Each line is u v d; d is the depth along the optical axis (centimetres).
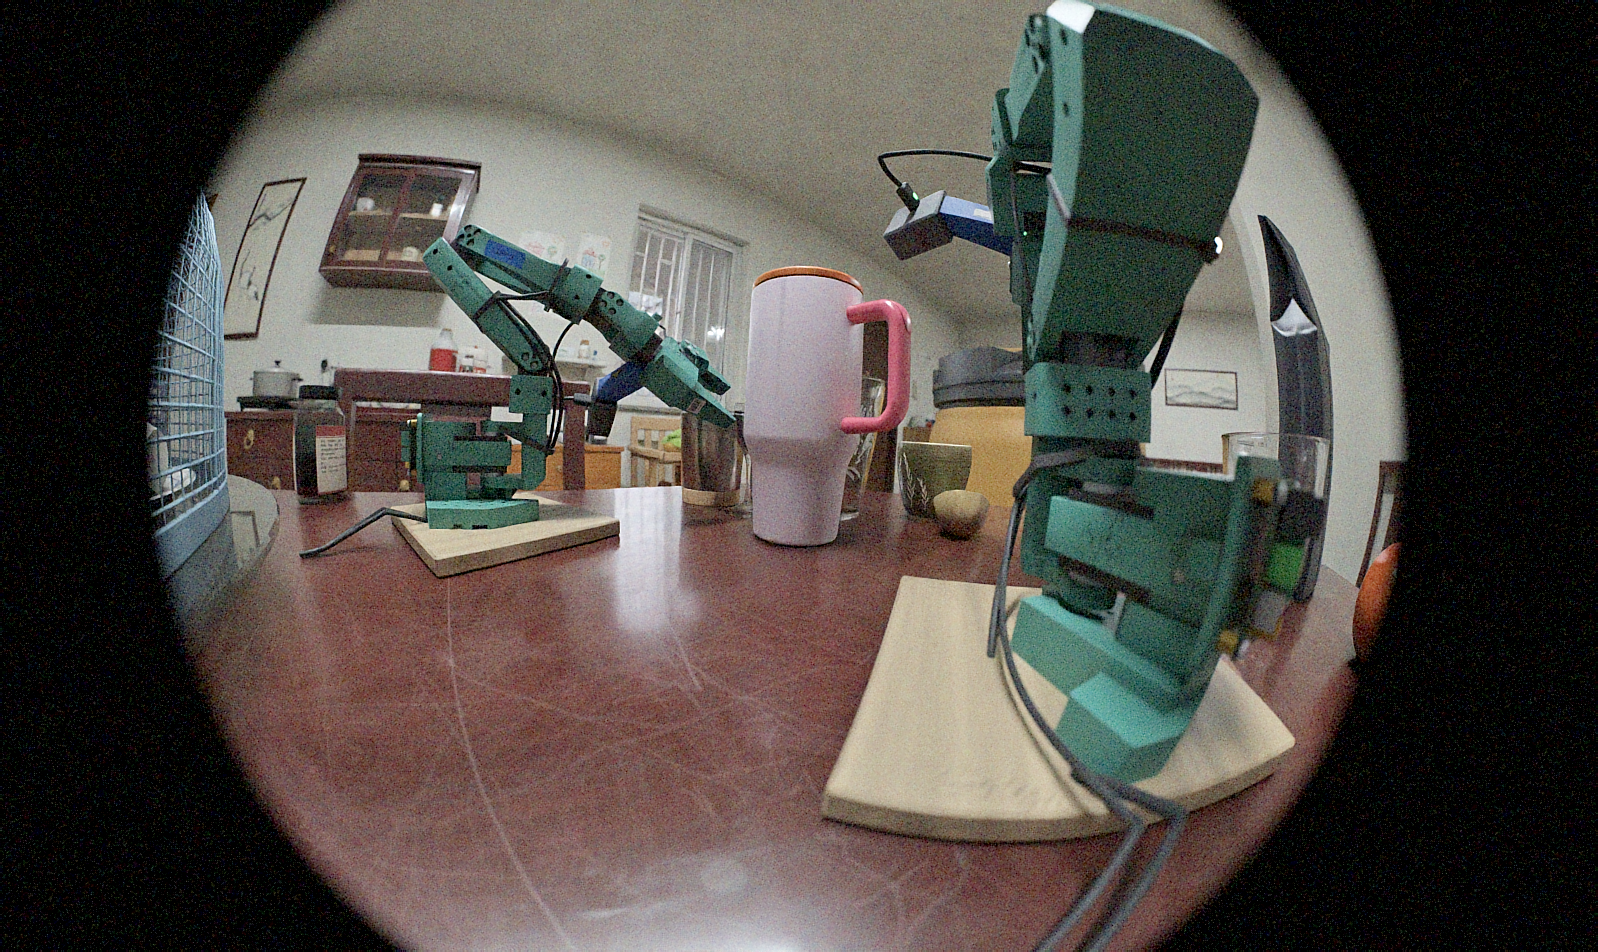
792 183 236.6
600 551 24.6
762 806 6.6
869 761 7.0
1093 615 10.6
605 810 5.6
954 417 129.7
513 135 132.2
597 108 146.7
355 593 10.2
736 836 5.6
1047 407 12.1
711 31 102.6
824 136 182.2
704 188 221.7
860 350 30.2
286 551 9.3
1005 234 17.6
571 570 20.4
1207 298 215.0
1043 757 5.9
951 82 120.2
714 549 27.8
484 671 9.5
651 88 138.2
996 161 15.2
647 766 7.5
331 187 64.2
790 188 243.3
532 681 9.9
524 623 13.5
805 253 290.3
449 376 41.9
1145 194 5.0
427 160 89.2
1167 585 5.9
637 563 23.2
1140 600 7.0
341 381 29.6
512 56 88.1
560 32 84.2
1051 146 11.2
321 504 18.8
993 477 109.8
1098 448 9.8
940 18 81.4
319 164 51.0
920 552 28.9
